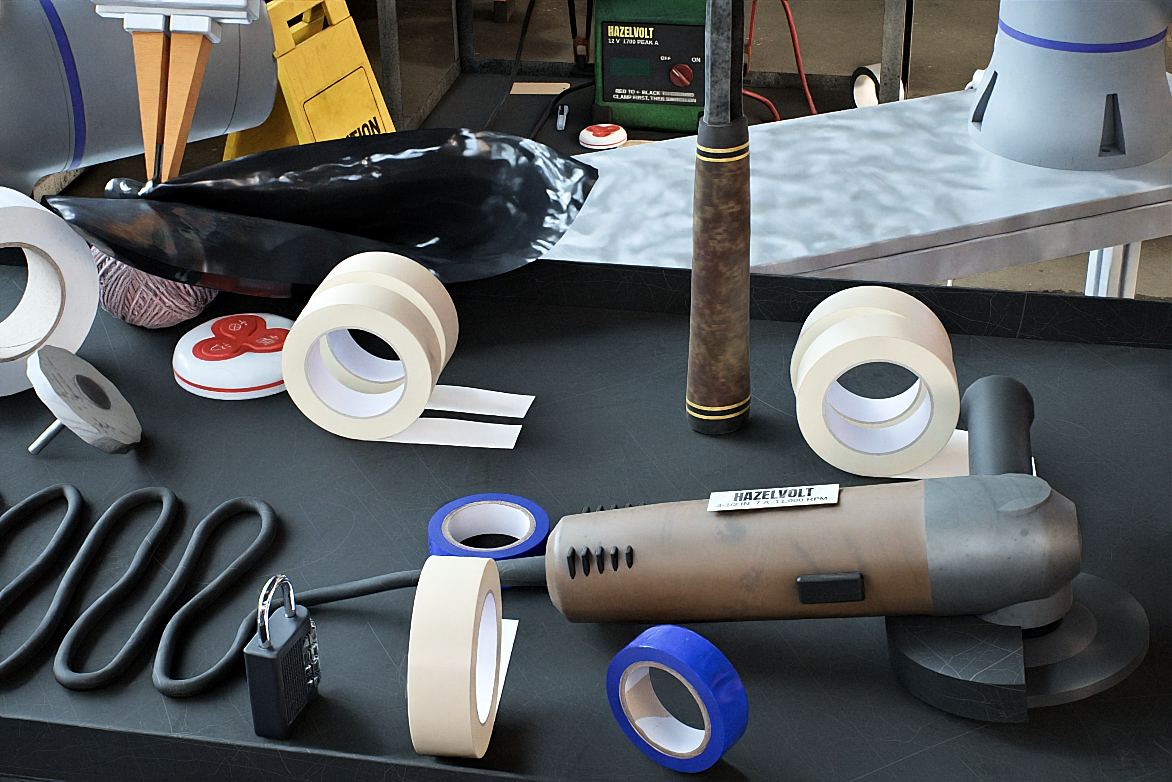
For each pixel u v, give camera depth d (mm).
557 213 1202
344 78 2865
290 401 1131
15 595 951
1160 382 1130
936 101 1974
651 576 875
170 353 1189
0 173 1444
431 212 1278
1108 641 862
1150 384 1128
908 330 1010
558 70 3813
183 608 933
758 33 4447
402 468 1061
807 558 858
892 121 1926
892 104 1969
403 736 855
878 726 855
